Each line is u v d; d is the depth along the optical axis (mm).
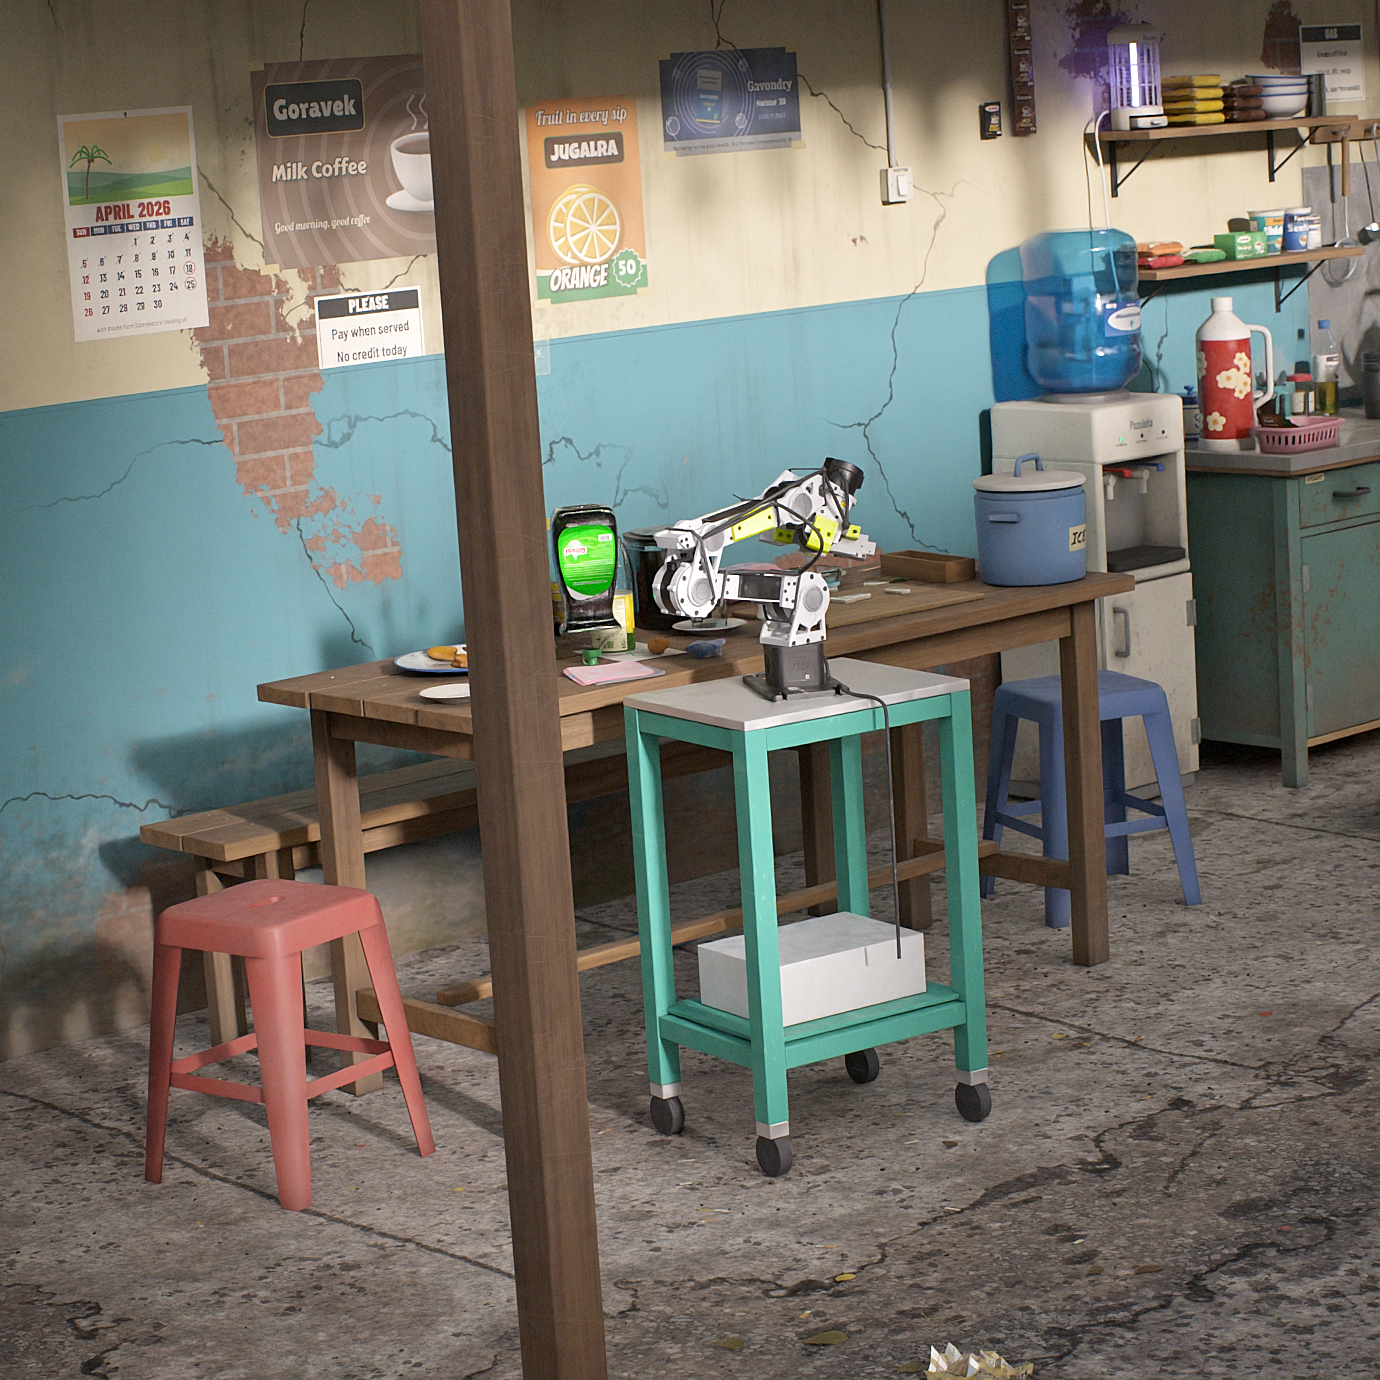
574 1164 4336
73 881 6492
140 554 6529
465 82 4079
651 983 5678
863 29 7663
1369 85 8881
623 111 7223
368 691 5801
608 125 7199
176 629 6598
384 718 5688
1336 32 8767
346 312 6800
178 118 6501
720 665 5844
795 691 5507
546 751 4249
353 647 6879
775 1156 5455
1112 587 6486
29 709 6396
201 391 6588
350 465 6836
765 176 7506
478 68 4089
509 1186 4365
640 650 6024
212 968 6383
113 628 6504
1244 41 8534
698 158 7374
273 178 6657
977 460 8013
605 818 7355
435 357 6949
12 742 6378
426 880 7049
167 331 6530
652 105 7276
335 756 5966
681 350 7383
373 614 6905
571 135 7136
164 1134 5616
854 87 7660
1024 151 8038
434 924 7072
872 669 5718
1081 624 6494
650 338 7323
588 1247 4364
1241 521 8032
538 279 7112
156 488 6540
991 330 8008
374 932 5621
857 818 5861
